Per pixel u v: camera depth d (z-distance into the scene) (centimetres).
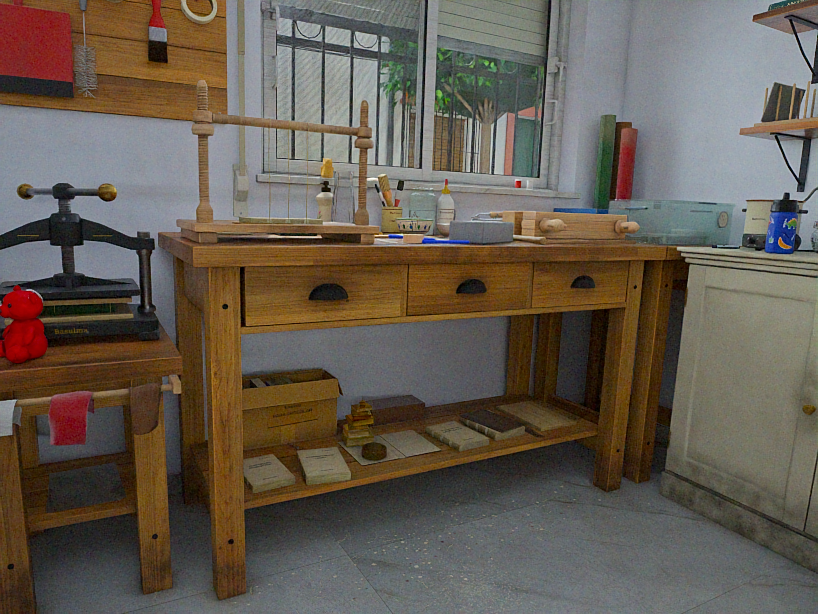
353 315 147.6
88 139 167.7
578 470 225.4
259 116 189.5
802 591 153.8
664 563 165.5
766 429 172.1
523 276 171.6
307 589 149.6
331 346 215.7
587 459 235.9
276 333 204.8
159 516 143.2
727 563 166.1
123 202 174.9
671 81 242.1
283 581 152.5
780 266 165.2
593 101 255.5
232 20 180.5
